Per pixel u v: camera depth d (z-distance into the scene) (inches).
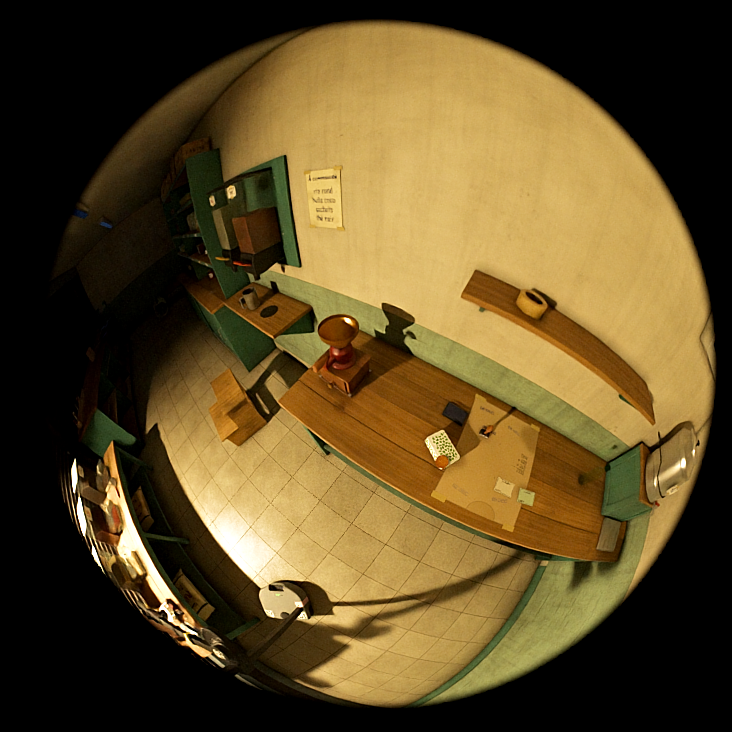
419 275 29.66
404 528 48.45
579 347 15.52
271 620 22.97
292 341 74.94
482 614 25.07
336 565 40.46
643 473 10.44
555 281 17.84
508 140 9.79
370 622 27.49
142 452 49.42
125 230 55.71
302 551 42.28
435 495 25.81
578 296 16.61
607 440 22.17
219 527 41.64
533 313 17.54
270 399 74.39
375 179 21.74
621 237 7.92
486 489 25.72
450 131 12.33
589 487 21.66
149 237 86.10
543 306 16.91
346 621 27.37
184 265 84.69
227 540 39.45
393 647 19.81
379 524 49.31
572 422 27.03
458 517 23.45
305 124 17.11
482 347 31.42
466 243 22.24
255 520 46.26
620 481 16.27
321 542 44.83
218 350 90.21
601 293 13.92
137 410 61.96
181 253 71.29
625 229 6.84
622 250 8.71
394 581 37.50
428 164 17.05
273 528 45.67
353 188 24.25
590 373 20.38
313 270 42.09
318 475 58.15
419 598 33.11
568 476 24.45
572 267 15.21
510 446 29.87
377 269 33.20
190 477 50.16
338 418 33.55
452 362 37.50
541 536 18.77
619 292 11.74
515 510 22.80
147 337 99.76
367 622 27.46
